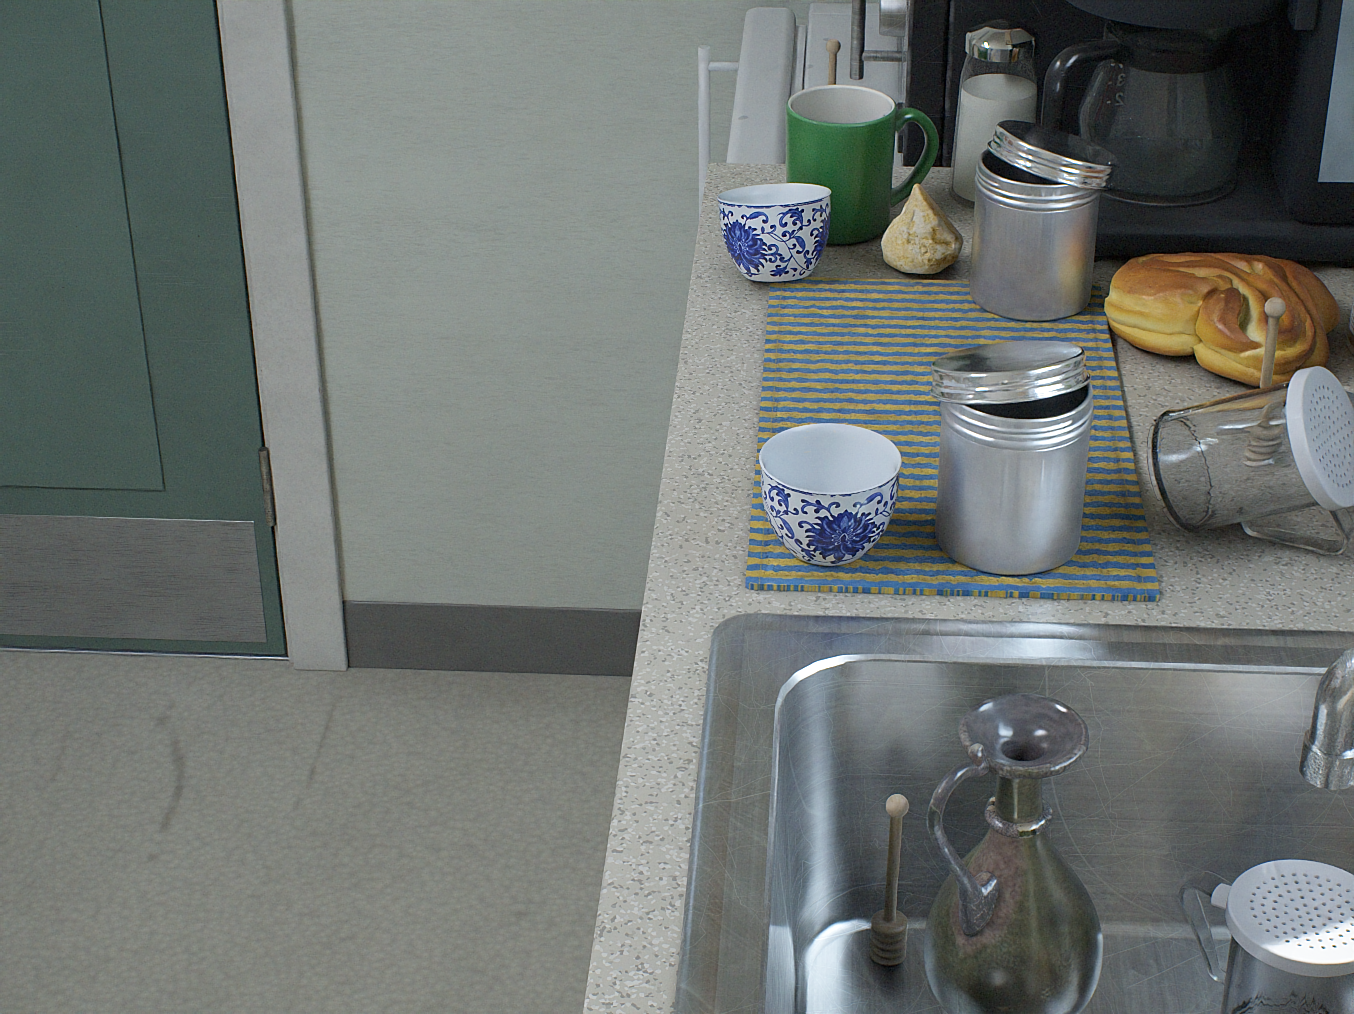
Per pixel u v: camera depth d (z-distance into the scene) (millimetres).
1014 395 1293
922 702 1291
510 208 2559
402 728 2769
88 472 2761
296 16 2464
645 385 2657
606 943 1087
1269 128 1760
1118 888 1337
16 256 2624
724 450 1478
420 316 2632
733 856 1136
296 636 2847
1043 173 1566
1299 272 1591
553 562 2785
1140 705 1282
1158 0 1600
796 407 1516
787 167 1734
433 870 2549
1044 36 1863
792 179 1728
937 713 1293
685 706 1246
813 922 1338
